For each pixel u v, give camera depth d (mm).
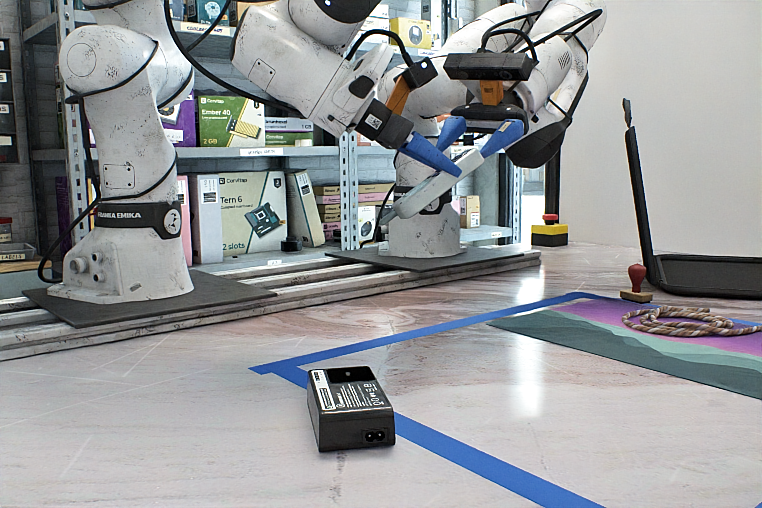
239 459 554
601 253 1630
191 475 527
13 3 2030
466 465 538
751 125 1472
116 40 897
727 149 1517
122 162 973
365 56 831
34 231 2136
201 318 988
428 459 550
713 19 1510
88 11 1752
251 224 2282
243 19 809
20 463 549
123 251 981
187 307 948
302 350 860
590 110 1775
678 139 1602
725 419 620
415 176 1350
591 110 1772
